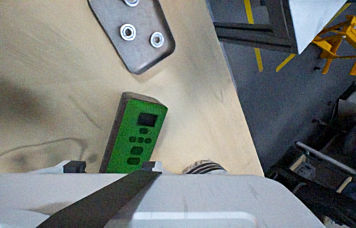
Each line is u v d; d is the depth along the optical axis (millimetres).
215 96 325
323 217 2348
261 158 2396
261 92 1882
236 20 1402
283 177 1540
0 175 97
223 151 397
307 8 387
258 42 506
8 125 194
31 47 180
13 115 193
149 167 141
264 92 1906
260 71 1753
